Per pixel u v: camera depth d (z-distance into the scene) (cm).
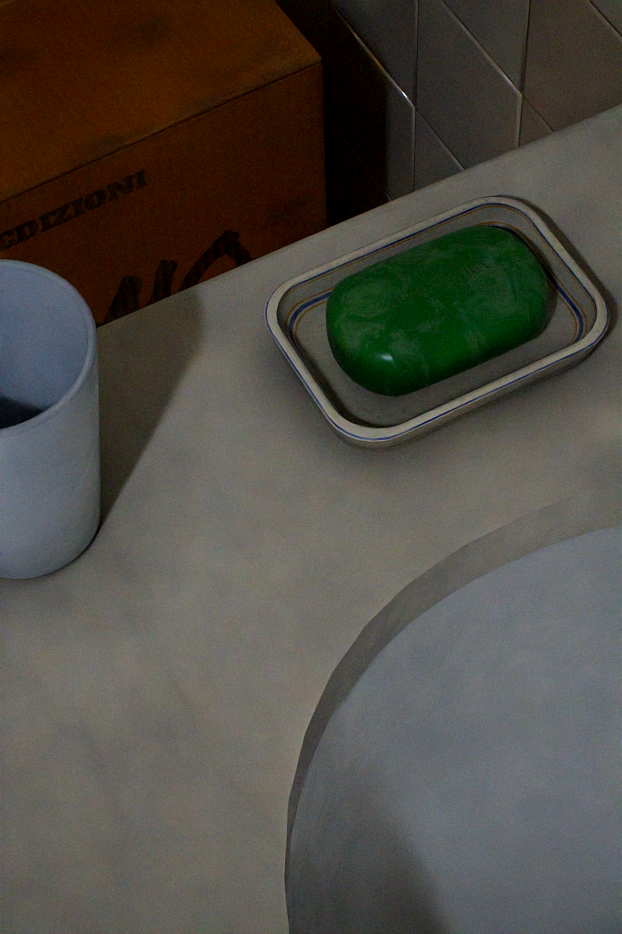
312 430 80.2
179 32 129.4
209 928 68.9
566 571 82.8
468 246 80.7
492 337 78.9
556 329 81.9
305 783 76.9
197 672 74.4
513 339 79.6
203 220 133.5
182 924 69.0
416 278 79.8
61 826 71.1
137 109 125.7
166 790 71.8
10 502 71.4
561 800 89.5
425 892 87.1
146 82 127.0
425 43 145.5
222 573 76.7
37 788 71.9
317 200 138.3
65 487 72.3
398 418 79.7
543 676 87.2
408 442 78.8
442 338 78.3
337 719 78.3
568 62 126.4
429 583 77.5
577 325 81.7
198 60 128.0
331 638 75.1
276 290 81.6
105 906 69.4
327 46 163.8
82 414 70.0
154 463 79.5
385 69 155.0
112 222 128.9
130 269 133.2
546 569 82.2
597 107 125.4
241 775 72.1
